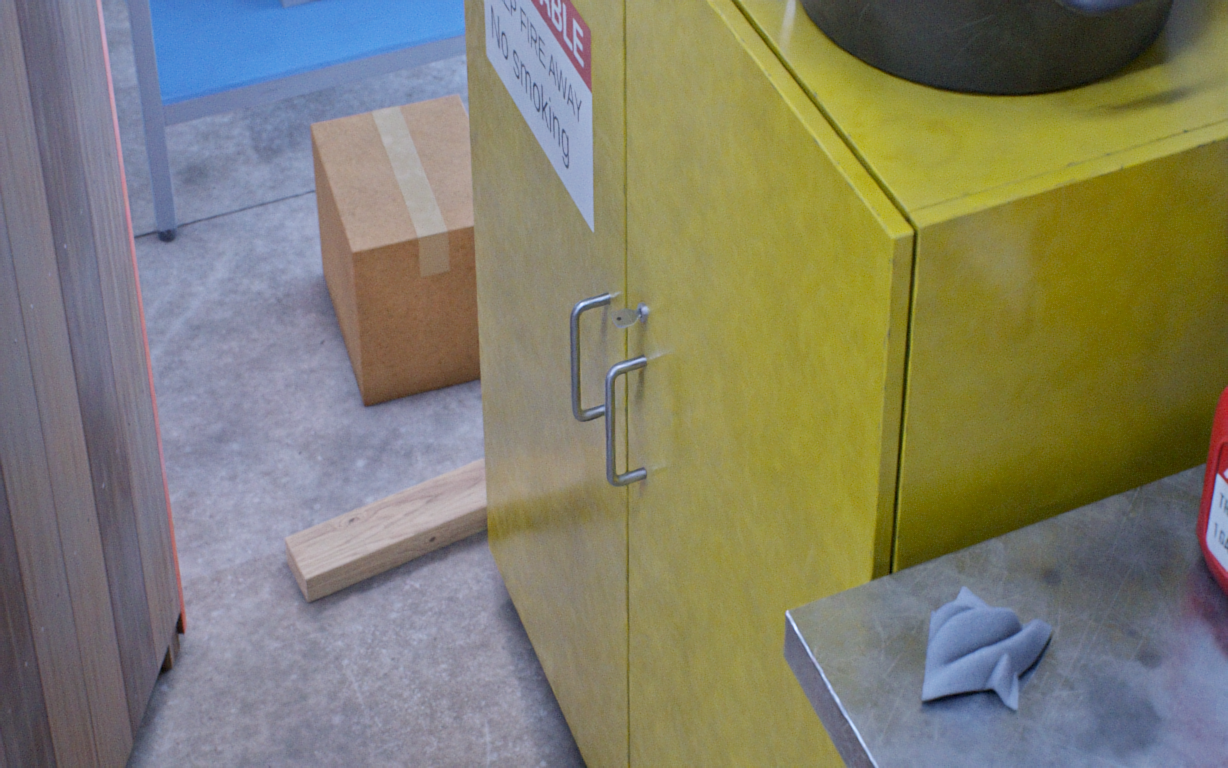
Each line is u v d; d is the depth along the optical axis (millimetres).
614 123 2114
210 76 3568
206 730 2819
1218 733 1538
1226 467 1591
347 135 3410
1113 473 1772
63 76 2357
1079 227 1626
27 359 2291
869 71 1718
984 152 1630
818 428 1757
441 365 3325
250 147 3861
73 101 2392
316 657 2917
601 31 2100
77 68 2400
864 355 1642
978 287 1611
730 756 2135
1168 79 1707
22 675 2322
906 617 1627
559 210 2351
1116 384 1724
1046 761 1520
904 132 1651
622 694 2470
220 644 2936
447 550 3073
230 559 3061
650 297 2107
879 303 1598
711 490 2040
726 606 2061
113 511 2597
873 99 1687
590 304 2229
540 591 2750
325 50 3629
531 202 2452
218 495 3163
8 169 2213
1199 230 1681
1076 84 1693
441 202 3268
